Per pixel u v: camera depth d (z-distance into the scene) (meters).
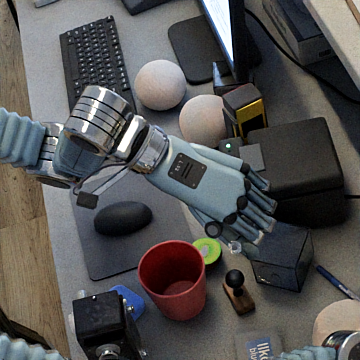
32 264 2.366
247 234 0.992
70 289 1.348
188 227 1.385
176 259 1.277
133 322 1.216
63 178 1.200
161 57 1.719
